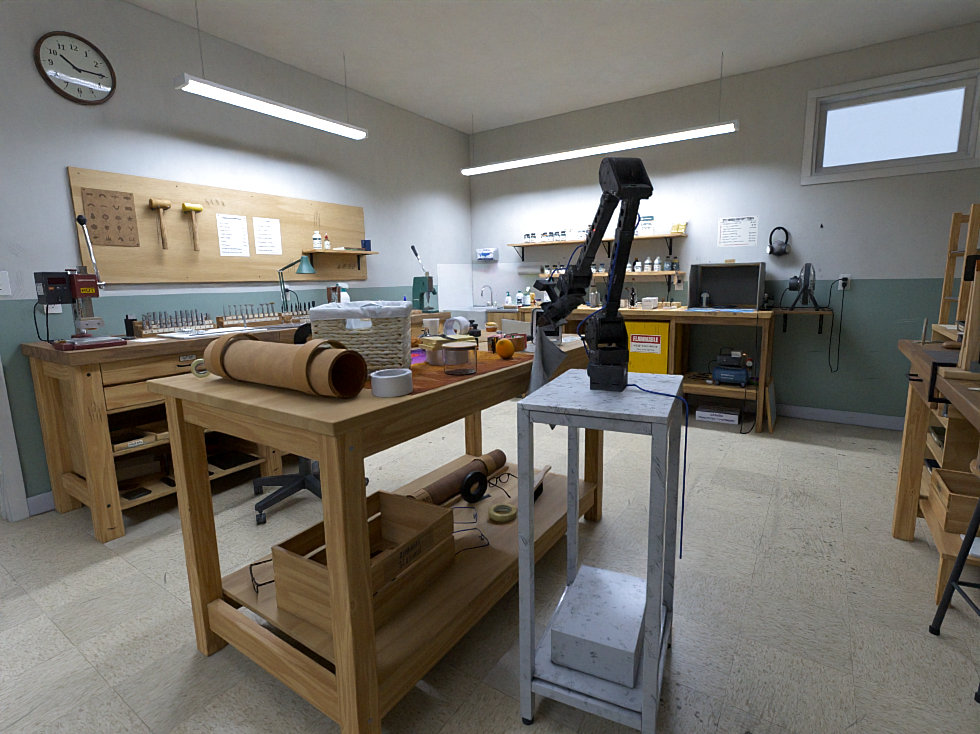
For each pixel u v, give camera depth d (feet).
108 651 5.231
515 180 16.780
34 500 8.338
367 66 11.833
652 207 14.407
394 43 10.709
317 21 9.742
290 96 11.743
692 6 9.462
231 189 10.687
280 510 8.388
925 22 10.248
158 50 9.409
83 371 7.054
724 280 13.131
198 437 4.870
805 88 12.005
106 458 7.363
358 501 3.564
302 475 8.669
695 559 6.709
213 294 10.593
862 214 11.746
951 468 6.965
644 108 14.135
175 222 9.817
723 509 8.117
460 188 17.391
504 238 17.353
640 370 13.424
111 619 5.731
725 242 13.464
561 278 5.177
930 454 8.554
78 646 5.312
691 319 12.437
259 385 4.403
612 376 4.105
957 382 4.278
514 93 13.749
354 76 12.397
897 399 11.883
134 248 9.267
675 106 13.675
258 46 10.725
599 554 6.874
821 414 12.757
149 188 9.399
